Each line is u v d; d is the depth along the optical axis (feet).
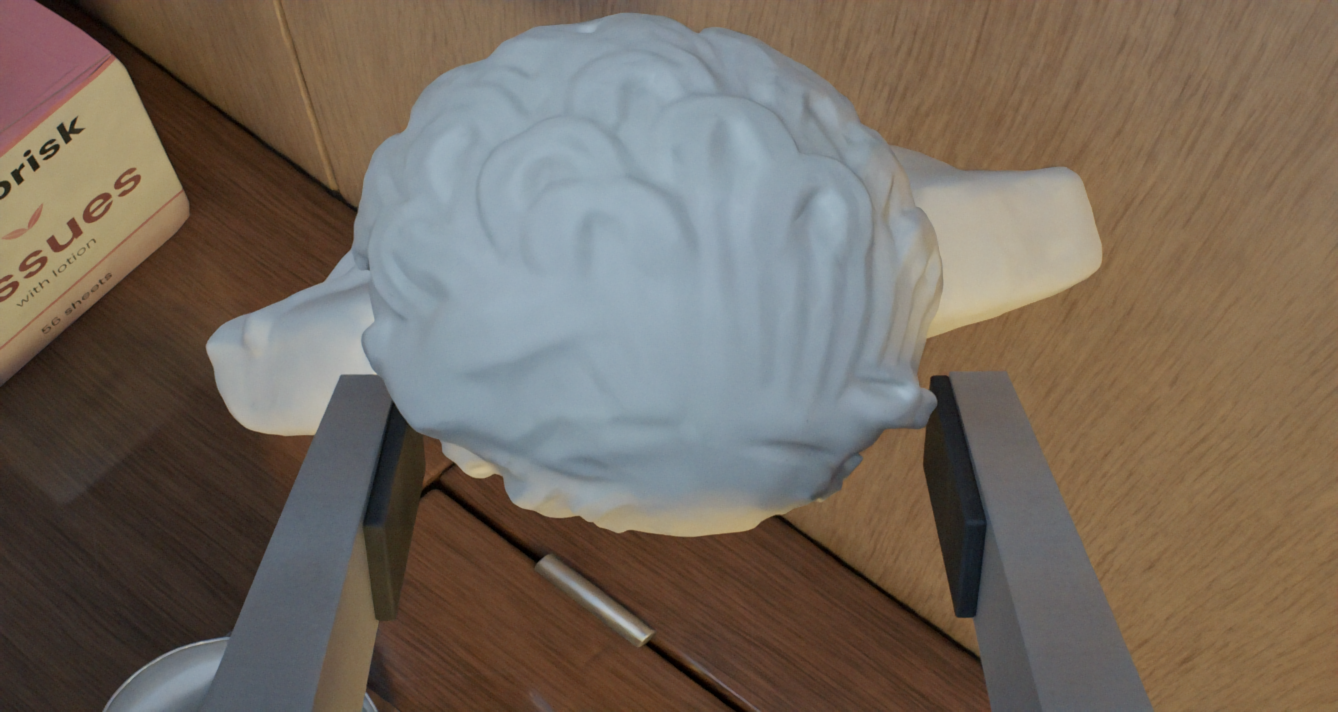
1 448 2.144
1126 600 1.663
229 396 0.862
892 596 2.118
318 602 0.582
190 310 2.227
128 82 1.961
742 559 2.112
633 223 0.581
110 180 2.064
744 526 0.655
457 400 0.609
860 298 0.609
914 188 0.828
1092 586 0.590
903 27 1.161
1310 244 1.052
